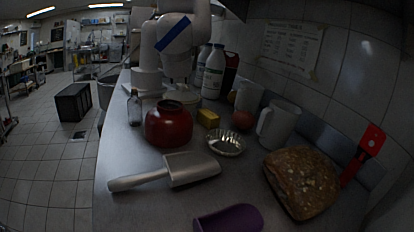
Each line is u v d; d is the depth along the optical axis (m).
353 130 0.322
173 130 0.304
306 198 0.181
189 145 0.344
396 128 0.178
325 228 0.169
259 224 0.185
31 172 0.726
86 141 1.405
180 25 0.257
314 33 0.392
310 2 0.365
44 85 2.585
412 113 0.119
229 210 0.188
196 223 0.152
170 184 0.223
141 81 0.539
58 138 1.275
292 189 0.204
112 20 5.163
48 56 3.292
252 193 0.246
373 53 0.221
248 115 0.415
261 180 0.278
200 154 0.288
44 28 3.301
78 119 1.645
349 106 0.331
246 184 0.265
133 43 1.002
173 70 0.348
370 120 0.265
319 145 0.422
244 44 0.747
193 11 0.294
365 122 0.282
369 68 0.247
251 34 0.688
